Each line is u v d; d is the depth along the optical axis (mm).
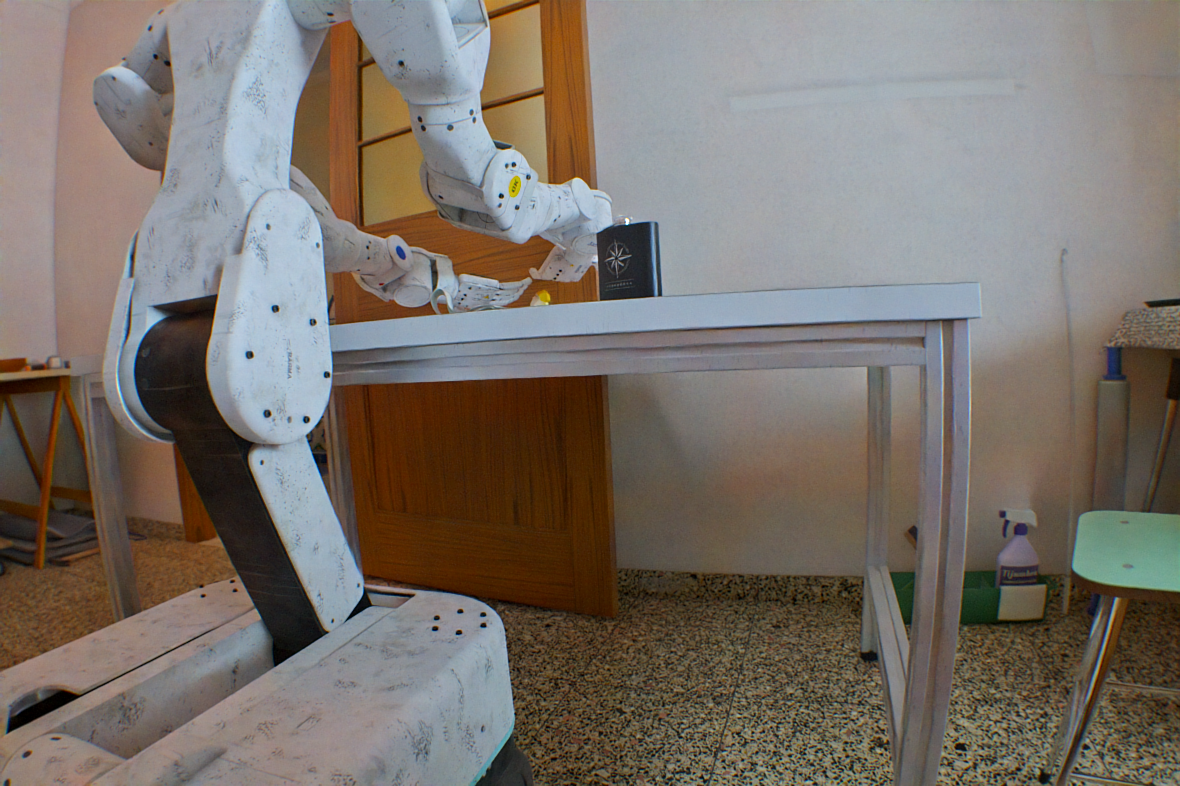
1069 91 1313
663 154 1686
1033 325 1417
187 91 635
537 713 1214
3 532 2244
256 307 588
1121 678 1029
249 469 653
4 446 2459
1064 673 1102
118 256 2490
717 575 1742
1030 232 1395
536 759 1057
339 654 684
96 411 1048
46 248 2656
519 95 1628
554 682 1339
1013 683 1110
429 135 731
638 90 1689
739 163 1623
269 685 610
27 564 2089
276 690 602
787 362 641
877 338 618
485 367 752
